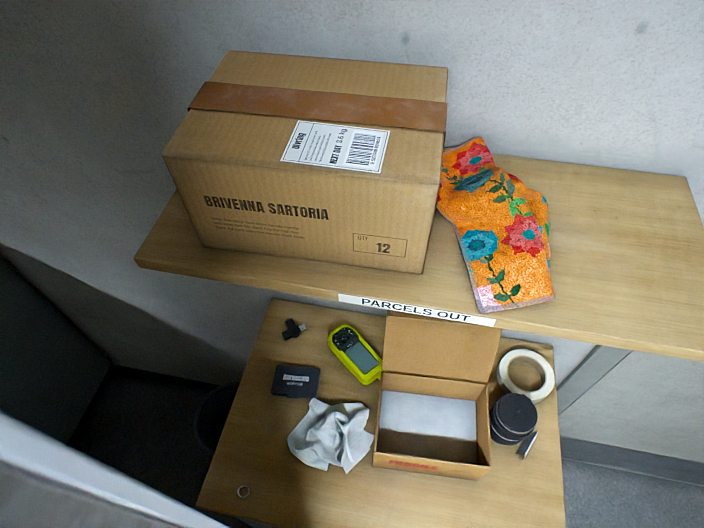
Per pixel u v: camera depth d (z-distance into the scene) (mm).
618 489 1536
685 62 481
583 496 1524
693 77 491
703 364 939
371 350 945
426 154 407
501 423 787
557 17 471
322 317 1037
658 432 1257
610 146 578
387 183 394
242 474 837
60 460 89
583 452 1503
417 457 753
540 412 901
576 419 1298
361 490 819
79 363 1532
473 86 550
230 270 502
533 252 475
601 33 474
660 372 998
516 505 802
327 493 816
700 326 455
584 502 1513
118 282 1176
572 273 495
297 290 498
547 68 515
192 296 1156
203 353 1471
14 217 1016
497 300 468
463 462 825
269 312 1046
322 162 398
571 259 507
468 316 470
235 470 841
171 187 820
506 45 503
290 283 491
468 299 476
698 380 993
